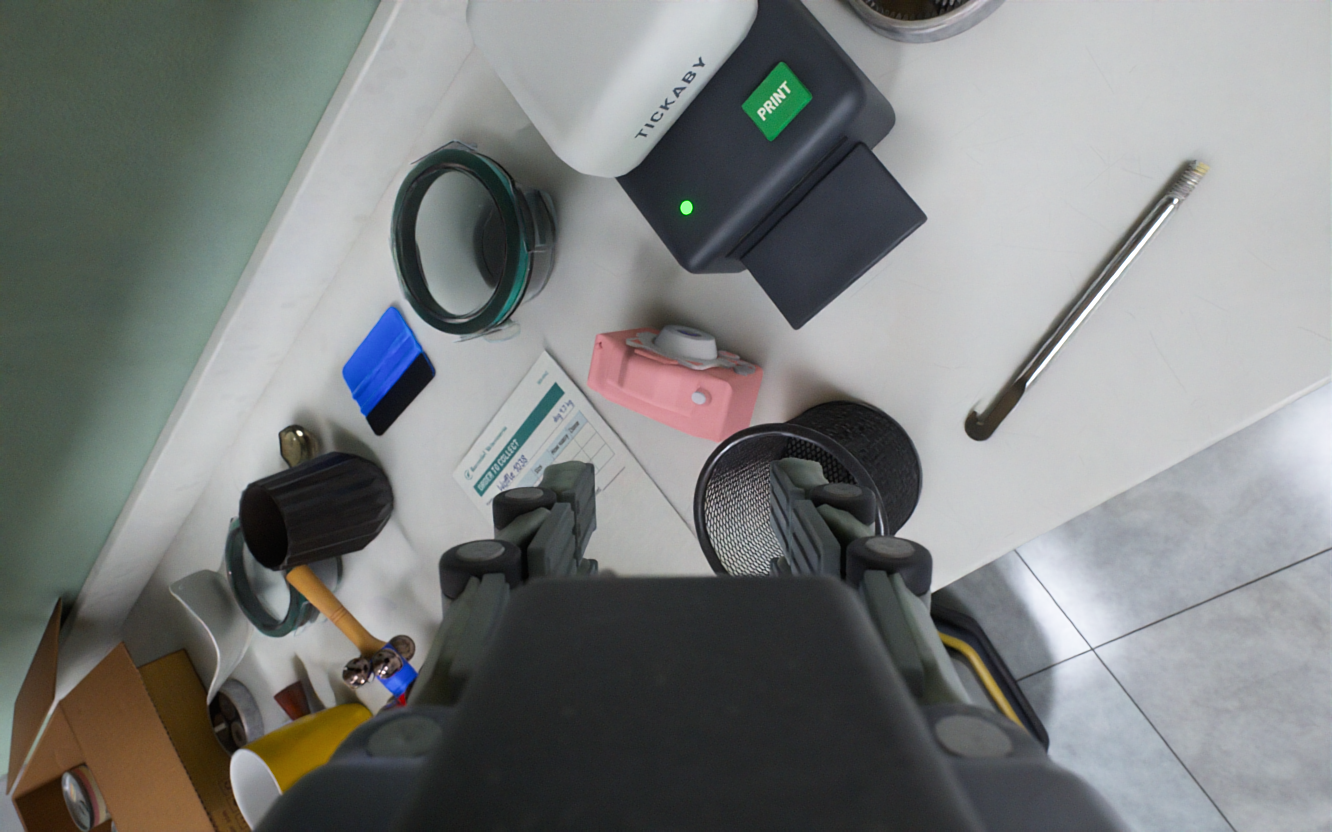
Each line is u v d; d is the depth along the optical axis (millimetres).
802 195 355
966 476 370
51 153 401
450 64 495
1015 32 327
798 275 363
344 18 439
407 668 574
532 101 325
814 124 313
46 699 808
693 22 285
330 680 727
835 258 352
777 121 313
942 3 327
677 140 349
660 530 476
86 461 659
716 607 58
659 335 411
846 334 391
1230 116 293
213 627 644
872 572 121
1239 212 296
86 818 865
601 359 414
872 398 389
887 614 106
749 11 300
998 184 341
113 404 614
